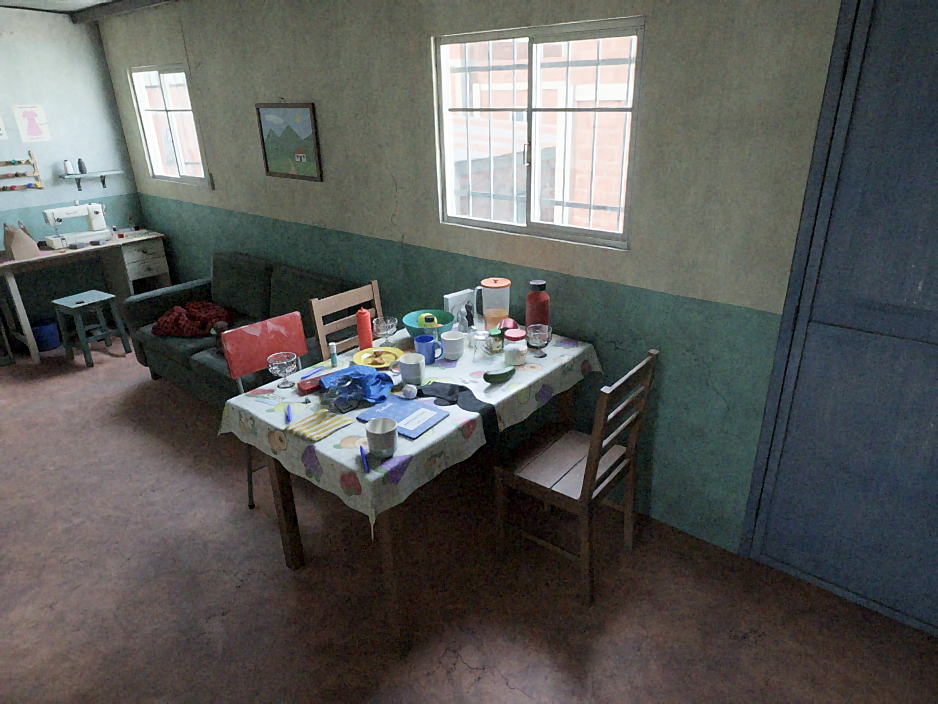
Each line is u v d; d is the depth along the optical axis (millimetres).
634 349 2428
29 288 4629
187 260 4838
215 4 3523
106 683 1961
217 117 3889
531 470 2213
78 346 4280
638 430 2233
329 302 2805
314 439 1836
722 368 2212
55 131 4518
